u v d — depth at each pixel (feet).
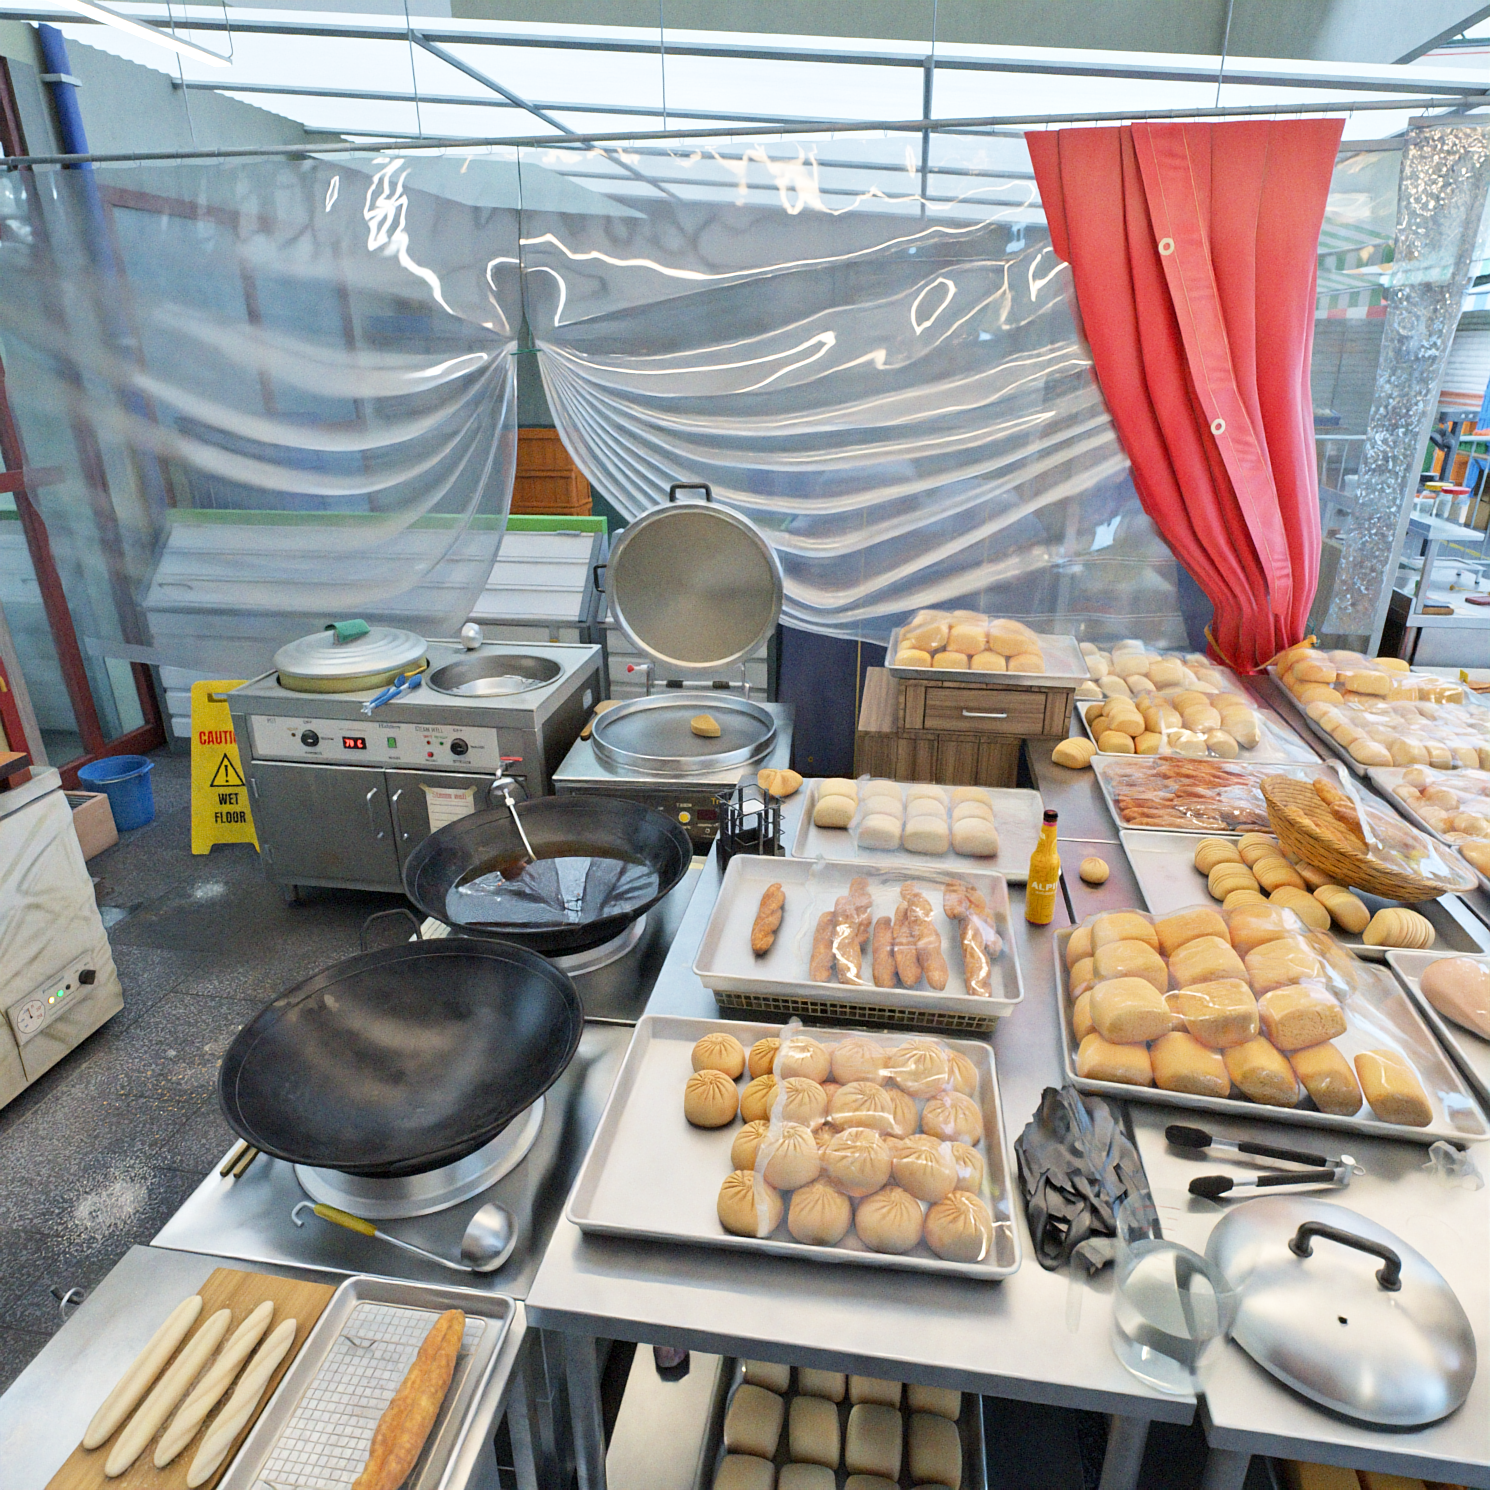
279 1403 3.653
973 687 8.981
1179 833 7.016
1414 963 5.594
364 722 9.668
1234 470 9.991
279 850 10.332
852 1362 3.571
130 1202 7.065
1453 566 12.552
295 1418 3.663
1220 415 9.851
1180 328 9.630
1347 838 6.768
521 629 13.254
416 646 10.426
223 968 9.733
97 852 11.931
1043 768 8.434
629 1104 4.706
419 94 14.233
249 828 11.915
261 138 16.754
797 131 9.982
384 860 10.162
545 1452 4.759
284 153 10.856
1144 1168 4.341
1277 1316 3.473
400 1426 3.469
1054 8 21.224
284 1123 4.922
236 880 11.348
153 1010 9.121
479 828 7.581
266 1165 5.091
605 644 13.122
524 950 5.863
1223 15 20.807
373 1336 3.899
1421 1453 3.218
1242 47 19.501
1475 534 10.760
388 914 6.010
